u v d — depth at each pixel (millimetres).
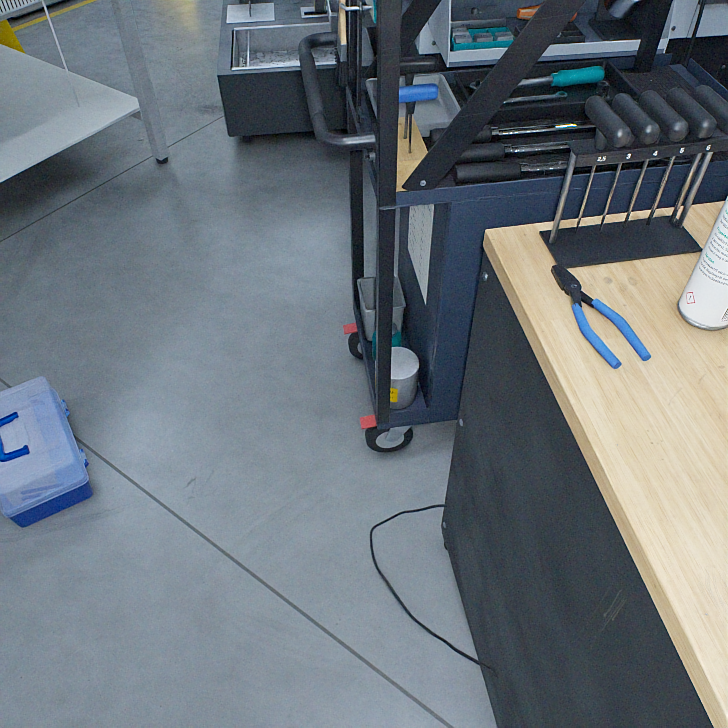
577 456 723
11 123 2512
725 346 768
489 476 1083
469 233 1207
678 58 1981
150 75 3306
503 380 942
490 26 1728
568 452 746
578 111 1326
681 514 624
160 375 1957
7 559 1572
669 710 599
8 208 2548
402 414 1583
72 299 2189
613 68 1404
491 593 1174
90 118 2528
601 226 872
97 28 3718
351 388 1912
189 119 2997
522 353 850
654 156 792
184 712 1342
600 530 691
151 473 1727
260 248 2356
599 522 691
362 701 1350
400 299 1741
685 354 761
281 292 2197
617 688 703
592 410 708
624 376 740
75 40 3611
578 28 1700
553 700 917
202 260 2316
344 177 2657
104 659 1414
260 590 1511
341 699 1353
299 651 1419
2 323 2117
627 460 665
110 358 2007
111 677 1389
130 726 1326
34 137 2438
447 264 1255
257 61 2829
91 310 2152
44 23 3779
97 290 2218
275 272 2266
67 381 1947
